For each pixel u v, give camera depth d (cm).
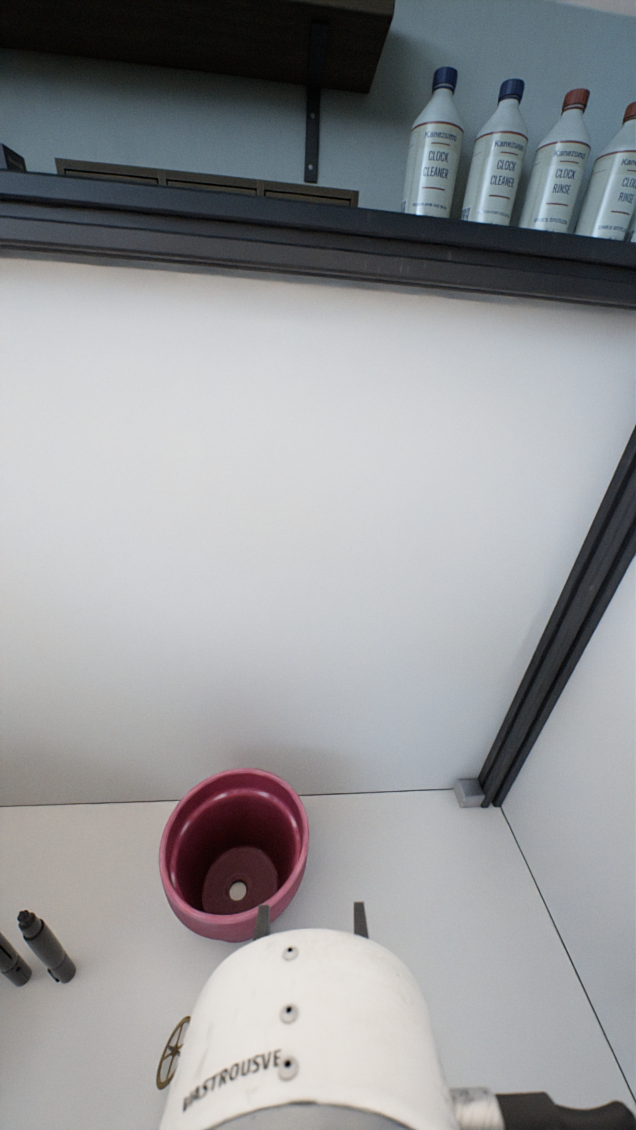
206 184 63.6
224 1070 9.4
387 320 26.9
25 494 30.8
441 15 66.9
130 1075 32.9
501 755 50.1
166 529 33.3
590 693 39.8
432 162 65.8
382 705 46.7
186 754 48.3
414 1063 9.8
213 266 24.2
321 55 61.4
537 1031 36.8
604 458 33.2
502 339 28.0
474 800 53.9
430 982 39.3
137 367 27.1
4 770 47.1
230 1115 7.6
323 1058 9.3
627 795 35.3
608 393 30.5
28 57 66.3
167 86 69.2
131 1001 36.7
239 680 42.7
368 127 73.5
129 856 46.9
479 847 50.5
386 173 77.0
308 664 42.4
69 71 67.5
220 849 46.5
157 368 27.2
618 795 36.2
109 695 42.3
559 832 43.7
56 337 25.8
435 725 49.4
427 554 36.6
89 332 25.8
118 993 37.1
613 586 36.5
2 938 33.4
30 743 45.1
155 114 70.9
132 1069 33.2
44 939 32.7
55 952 34.3
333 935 12.7
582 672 40.9
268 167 75.5
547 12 67.4
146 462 30.3
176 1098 9.5
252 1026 10.2
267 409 29.1
